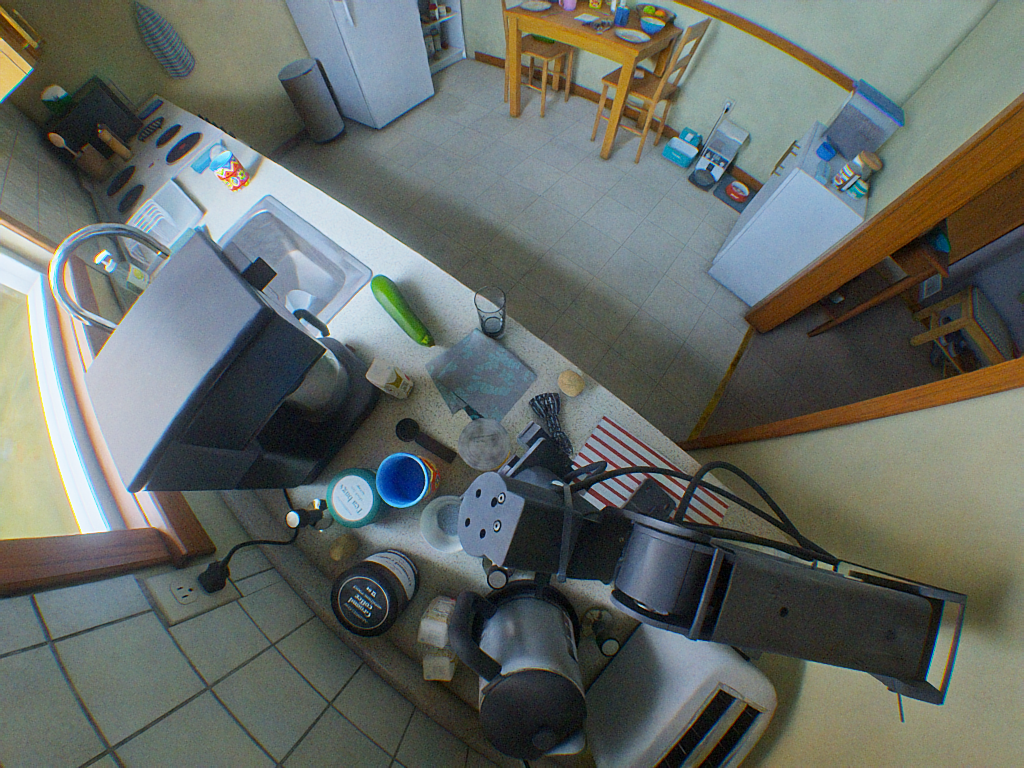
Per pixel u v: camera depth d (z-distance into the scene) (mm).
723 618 147
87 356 367
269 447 388
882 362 1483
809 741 226
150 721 141
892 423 416
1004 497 183
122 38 758
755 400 1457
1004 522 171
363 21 1303
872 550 331
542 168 1863
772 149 1514
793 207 1020
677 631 150
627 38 1190
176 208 748
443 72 2248
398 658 437
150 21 792
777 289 1365
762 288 1441
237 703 215
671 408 1462
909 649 107
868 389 1444
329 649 372
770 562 156
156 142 895
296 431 518
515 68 1649
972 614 159
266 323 263
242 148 805
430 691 411
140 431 222
